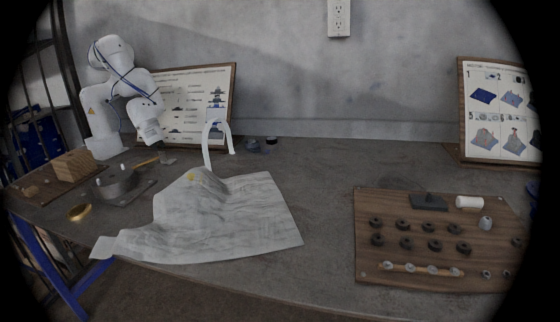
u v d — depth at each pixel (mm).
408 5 671
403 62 748
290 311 1086
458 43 671
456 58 669
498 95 618
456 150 721
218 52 914
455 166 653
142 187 665
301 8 766
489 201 480
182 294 1201
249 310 1105
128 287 1244
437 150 759
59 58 1043
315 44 805
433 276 338
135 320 1065
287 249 432
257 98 951
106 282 1273
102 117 887
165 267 411
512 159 596
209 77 902
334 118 898
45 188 697
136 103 743
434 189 561
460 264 349
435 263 359
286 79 886
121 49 697
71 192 681
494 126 618
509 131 603
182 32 917
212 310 1114
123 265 1392
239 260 417
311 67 842
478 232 404
